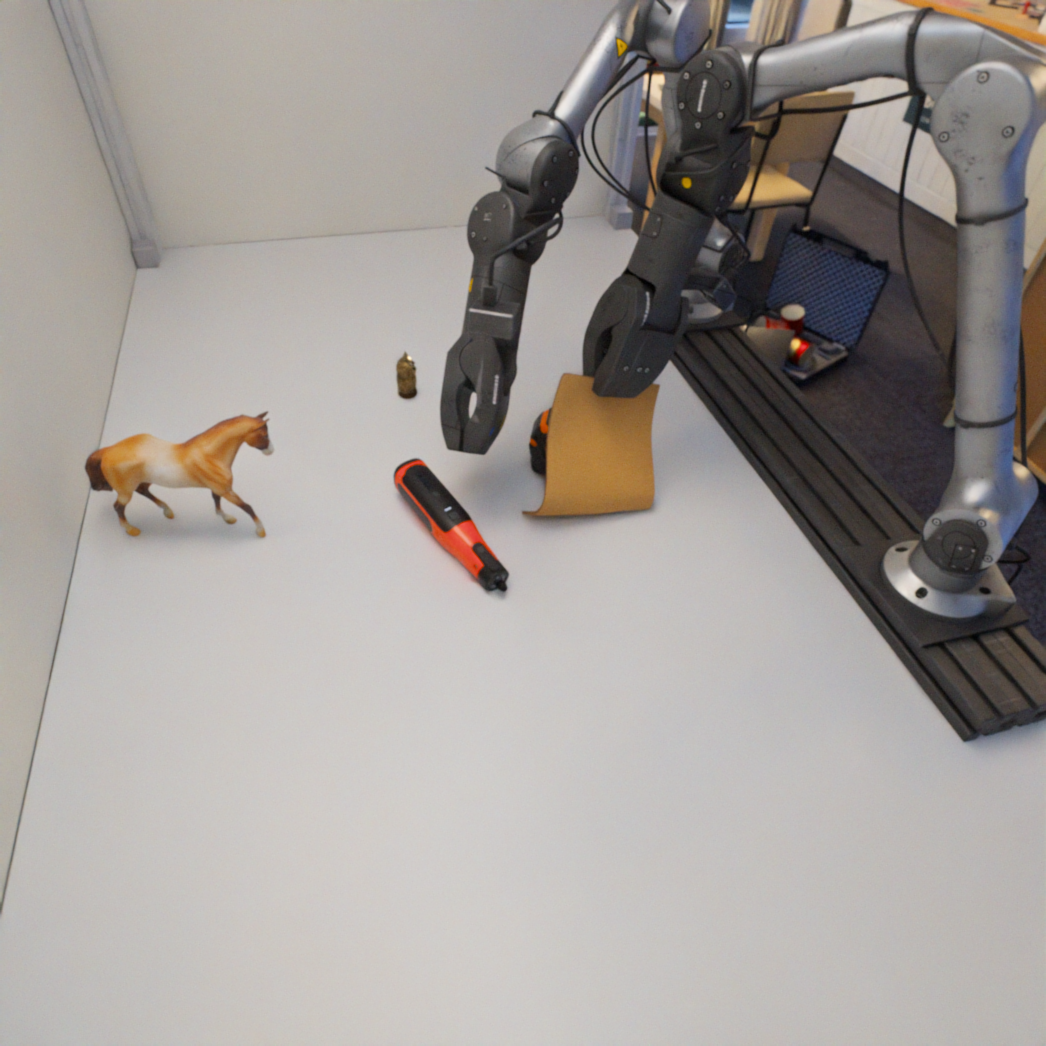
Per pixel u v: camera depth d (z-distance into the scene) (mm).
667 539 852
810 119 2577
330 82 1235
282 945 535
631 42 748
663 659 730
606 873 580
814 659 737
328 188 1352
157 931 538
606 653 733
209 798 611
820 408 2622
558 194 757
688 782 638
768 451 914
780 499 899
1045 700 665
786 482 881
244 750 643
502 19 1238
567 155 737
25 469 712
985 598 713
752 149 2604
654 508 889
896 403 2664
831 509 843
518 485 910
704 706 693
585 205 1512
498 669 714
